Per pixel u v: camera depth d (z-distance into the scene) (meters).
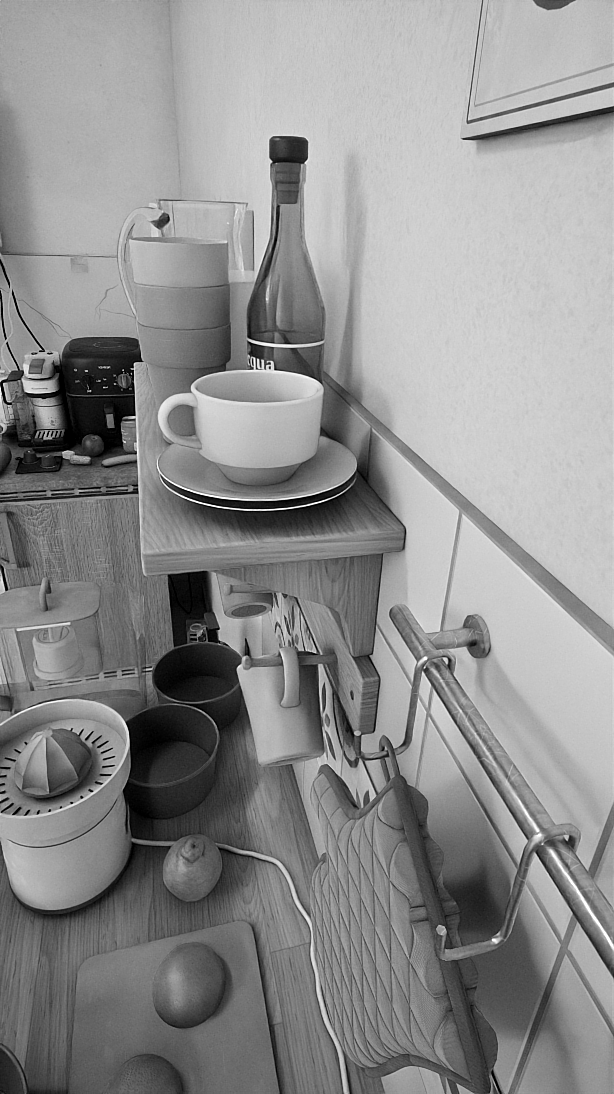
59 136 1.943
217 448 0.418
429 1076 0.476
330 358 0.596
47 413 2.081
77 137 1.954
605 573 0.253
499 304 0.310
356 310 0.513
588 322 0.250
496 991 0.359
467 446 0.353
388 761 0.505
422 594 0.408
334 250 0.556
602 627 0.252
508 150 0.293
